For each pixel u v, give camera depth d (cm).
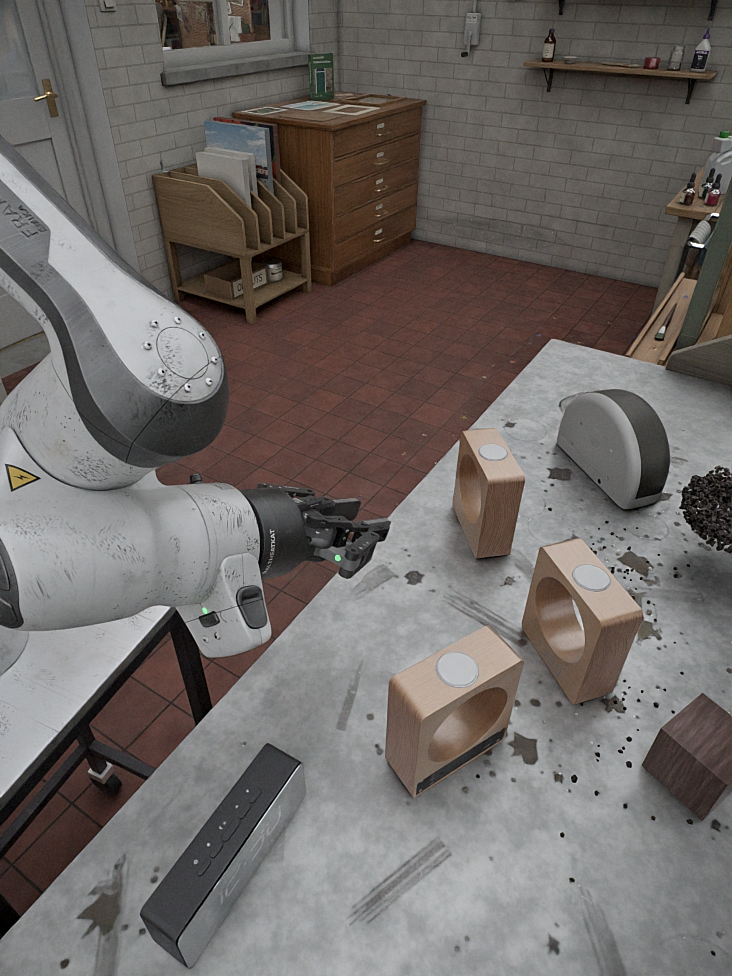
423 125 413.3
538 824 56.0
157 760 154.7
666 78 334.8
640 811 56.9
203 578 45.0
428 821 56.1
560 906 51.1
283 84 386.0
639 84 342.2
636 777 59.3
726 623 73.5
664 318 162.6
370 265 416.2
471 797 57.8
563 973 47.7
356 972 47.6
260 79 369.4
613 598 59.5
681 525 86.5
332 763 60.2
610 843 54.8
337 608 74.8
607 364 122.0
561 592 69.0
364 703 65.1
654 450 85.4
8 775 67.9
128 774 152.0
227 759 60.4
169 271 360.0
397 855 54.0
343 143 347.2
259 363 311.4
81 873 52.7
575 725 63.4
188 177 329.9
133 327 35.6
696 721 56.9
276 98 384.9
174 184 323.5
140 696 168.3
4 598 36.7
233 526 46.6
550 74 361.0
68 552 37.7
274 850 54.2
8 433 40.5
